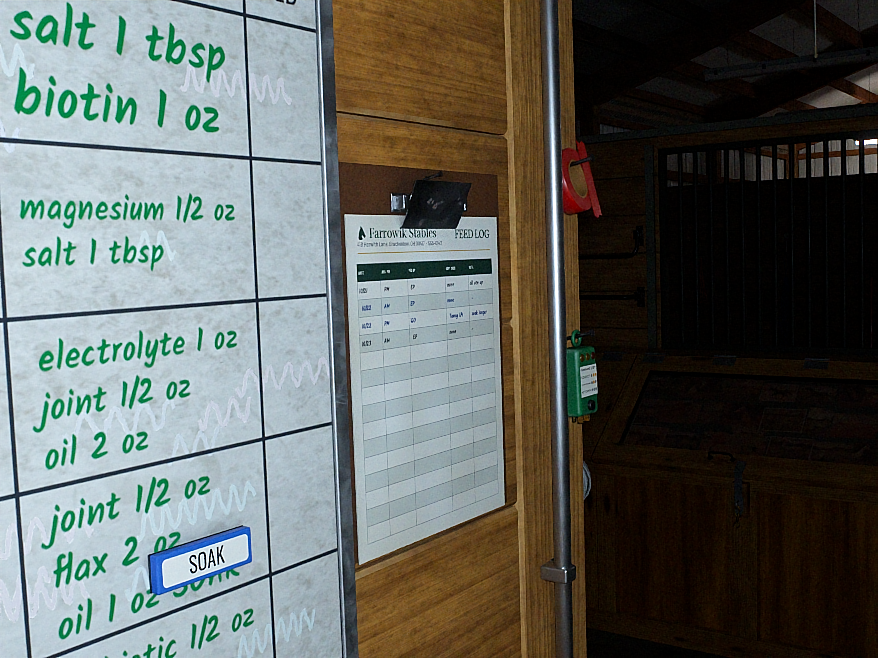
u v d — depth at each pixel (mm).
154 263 619
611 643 4351
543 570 1032
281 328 710
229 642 674
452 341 890
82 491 580
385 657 832
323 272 744
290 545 720
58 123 563
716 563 4098
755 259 8207
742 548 3986
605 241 5070
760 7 8039
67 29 565
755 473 3889
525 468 1008
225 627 671
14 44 539
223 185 663
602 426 4425
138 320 610
